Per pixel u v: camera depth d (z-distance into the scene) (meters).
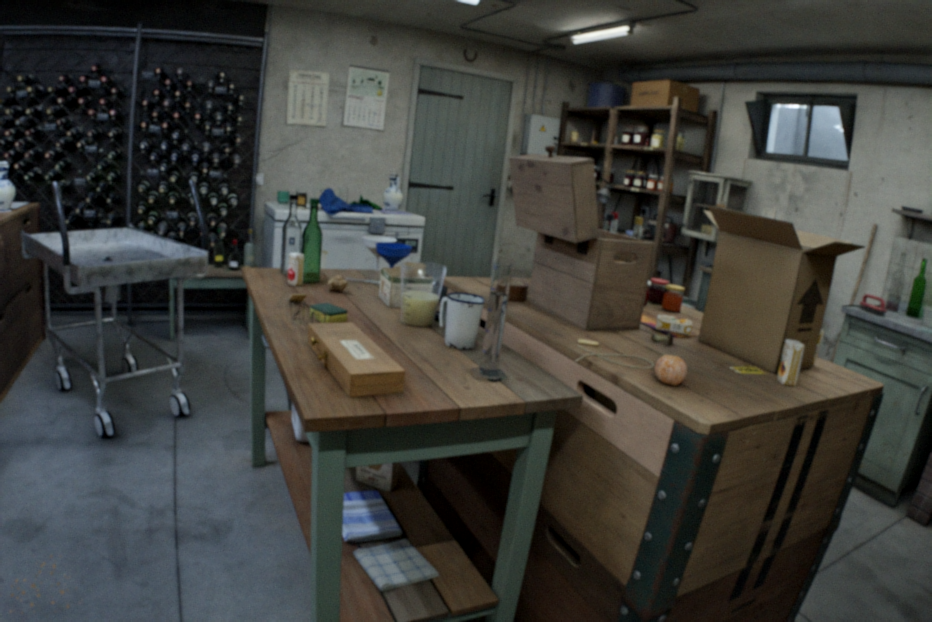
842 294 3.031
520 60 4.673
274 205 3.827
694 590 1.129
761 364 1.336
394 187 4.065
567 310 1.579
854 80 2.843
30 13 3.113
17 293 2.682
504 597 1.369
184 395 2.575
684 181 4.213
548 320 1.579
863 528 2.086
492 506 1.679
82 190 3.537
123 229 2.925
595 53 4.387
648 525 1.084
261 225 4.209
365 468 1.833
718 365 1.328
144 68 3.519
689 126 4.130
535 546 1.464
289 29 3.888
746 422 1.025
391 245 2.097
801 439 1.143
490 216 4.959
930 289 2.497
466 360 1.377
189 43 3.636
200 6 3.541
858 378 1.329
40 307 3.157
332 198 3.774
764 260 1.326
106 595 1.419
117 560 1.572
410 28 4.236
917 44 2.282
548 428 1.263
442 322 1.524
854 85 2.847
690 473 0.991
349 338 1.290
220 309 4.247
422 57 4.339
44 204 3.476
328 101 4.155
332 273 2.178
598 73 5.010
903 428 2.204
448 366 1.323
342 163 4.329
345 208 3.810
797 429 1.121
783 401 1.116
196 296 4.099
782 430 1.092
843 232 3.010
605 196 4.228
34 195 3.430
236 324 4.037
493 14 3.577
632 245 1.499
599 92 4.534
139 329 3.672
